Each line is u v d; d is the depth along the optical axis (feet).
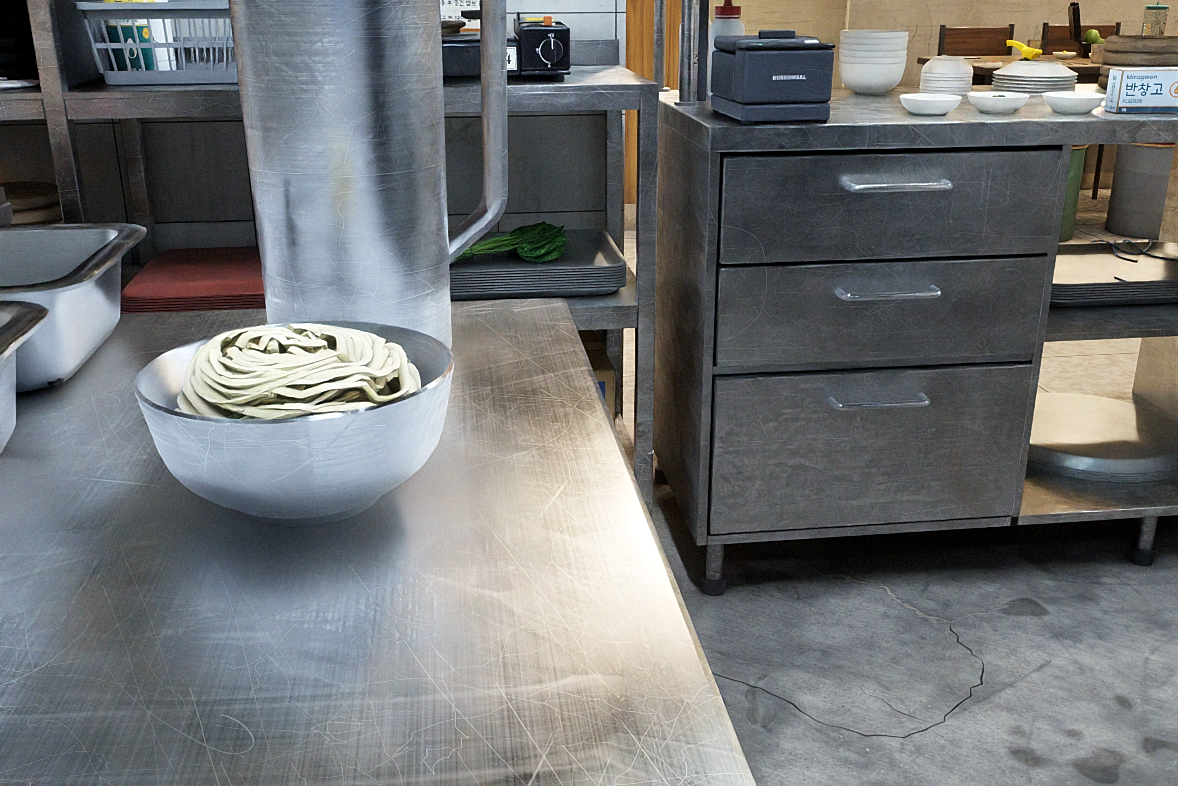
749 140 5.714
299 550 1.461
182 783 1.037
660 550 1.463
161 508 1.579
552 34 6.106
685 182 6.368
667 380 7.203
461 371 2.128
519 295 6.642
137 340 2.317
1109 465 7.195
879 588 6.851
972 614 6.568
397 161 1.962
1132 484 7.161
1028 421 6.531
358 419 1.385
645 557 1.441
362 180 1.941
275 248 2.018
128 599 1.346
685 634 1.271
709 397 6.220
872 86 7.082
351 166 1.928
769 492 6.422
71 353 2.023
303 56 1.859
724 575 6.807
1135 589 6.831
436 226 2.078
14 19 6.867
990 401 6.402
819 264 5.994
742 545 7.376
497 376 2.101
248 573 1.405
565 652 1.238
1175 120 5.969
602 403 1.968
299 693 1.168
